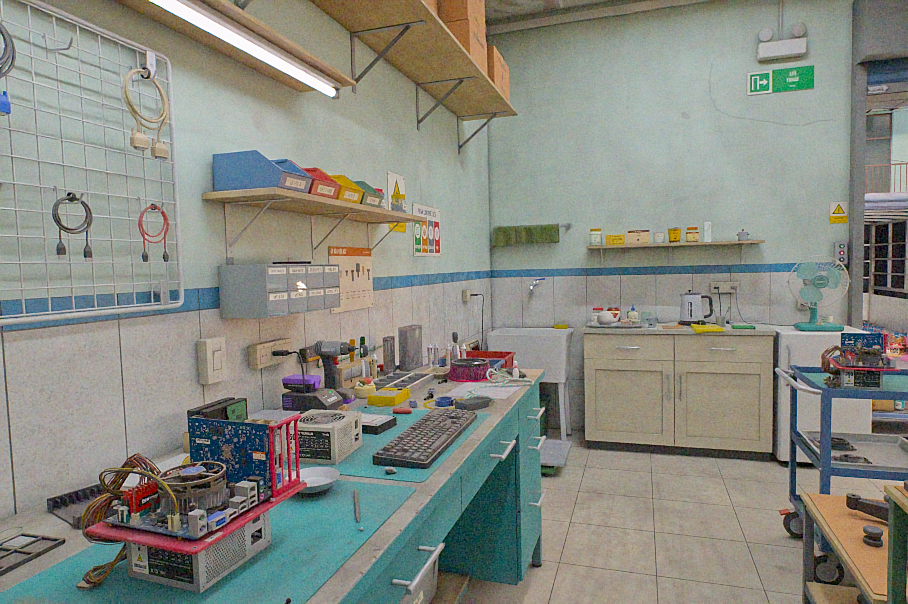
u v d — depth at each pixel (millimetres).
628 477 3407
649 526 2772
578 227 4295
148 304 1352
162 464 1326
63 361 1177
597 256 4267
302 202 1678
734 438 3631
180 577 805
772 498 3057
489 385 2090
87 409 1227
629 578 2322
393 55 2616
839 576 2207
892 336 7928
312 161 2075
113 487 870
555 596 2211
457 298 3702
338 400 1793
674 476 3404
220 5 1333
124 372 1315
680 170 4050
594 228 4260
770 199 3888
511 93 4382
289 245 1936
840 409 3378
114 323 1291
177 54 1472
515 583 2015
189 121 1510
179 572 805
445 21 2876
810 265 3562
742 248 3957
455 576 2057
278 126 1881
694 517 2856
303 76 1719
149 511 832
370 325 2511
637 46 4082
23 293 1082
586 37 4185
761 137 3879
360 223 2427
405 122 2899
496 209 4480
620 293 4235
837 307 3809
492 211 4491
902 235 8058
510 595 2225
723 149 3956
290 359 1882
